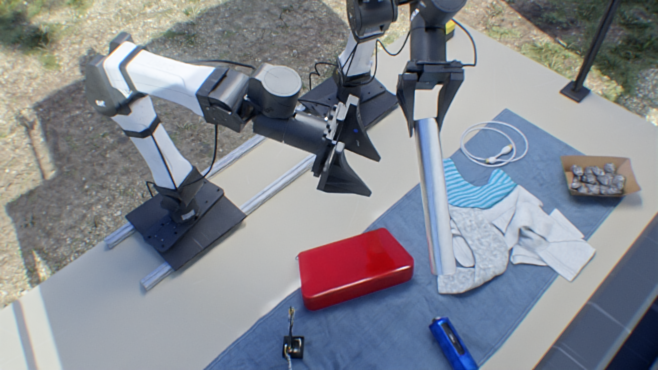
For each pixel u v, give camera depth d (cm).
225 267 121.4
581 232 125.7
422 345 110.1
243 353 109.6
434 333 108.5
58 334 112.5
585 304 13.6
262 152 141.6
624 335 13.0
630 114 148.2
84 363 108.8
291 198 132.6
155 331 112.7
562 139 143.0
